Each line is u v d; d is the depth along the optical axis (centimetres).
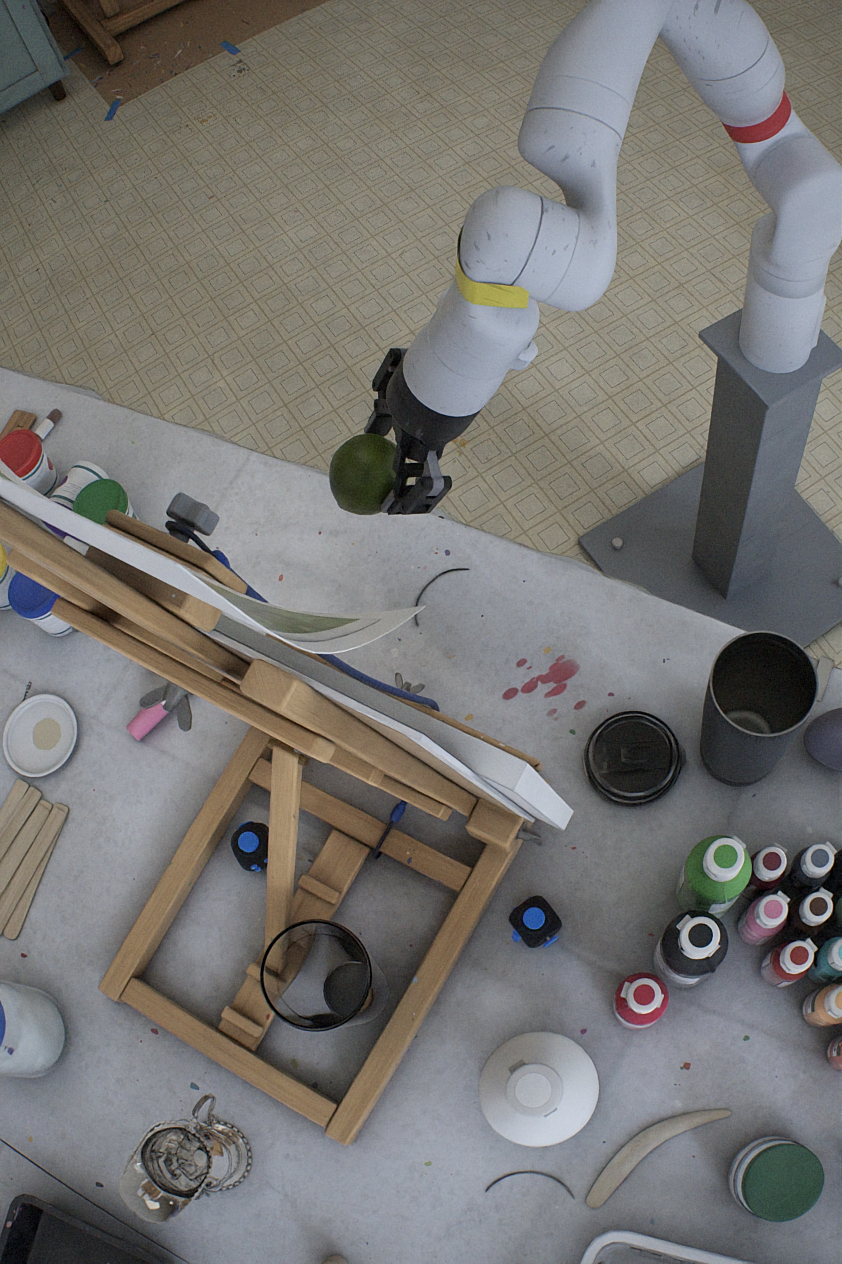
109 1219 87.4
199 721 106.1
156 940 96.5
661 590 181.8
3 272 240.5
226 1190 87.6
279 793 79.2
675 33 78.4
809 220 100.0
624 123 67.3
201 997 95.2
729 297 206.0
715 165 221.6
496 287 69.0
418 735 50.3
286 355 214.8
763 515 157.0
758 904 82.7
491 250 66.5
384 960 94.5
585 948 92.5
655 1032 88.5
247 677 50.4
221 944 97.0
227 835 101.1
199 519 52.3
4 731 107.9
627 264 212.6
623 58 65.2
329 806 98.3
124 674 109.4
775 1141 79.6
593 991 90.8
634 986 78.5
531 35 249.1
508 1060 70.8
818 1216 79.4
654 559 184.2
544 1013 90.7
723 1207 81.3
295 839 82.2
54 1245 86.2
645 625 103.5
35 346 227.8
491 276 68.2
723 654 84.6
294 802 79.1
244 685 50.3
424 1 261.8
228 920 97.9
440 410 82.6
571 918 93.7
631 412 198.1
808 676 83.1
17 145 262.6
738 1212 80.9
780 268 108.1
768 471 144.5
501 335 74.4
